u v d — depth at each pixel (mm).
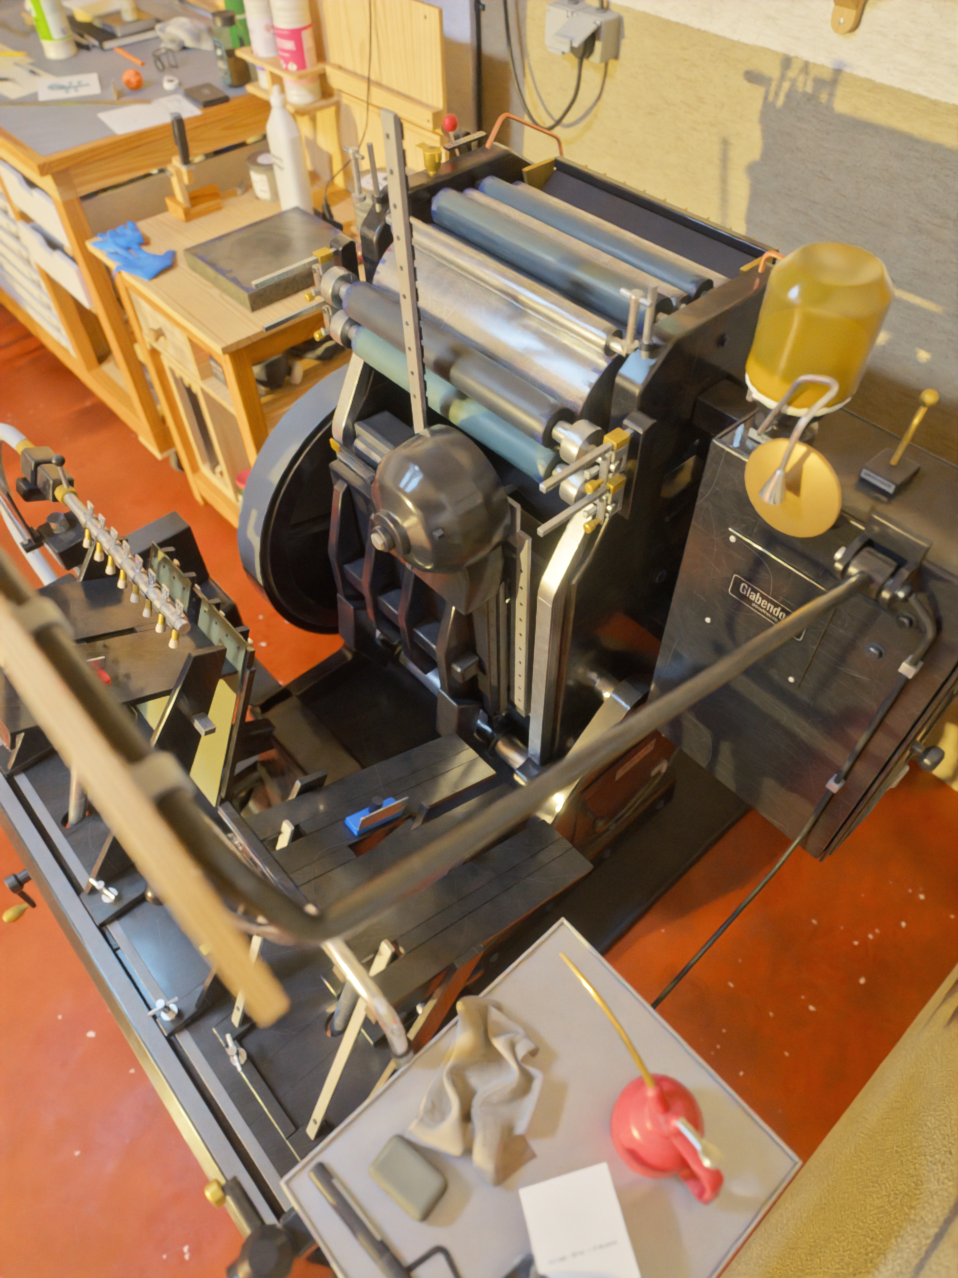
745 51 1442
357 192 1093
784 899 1831
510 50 1758
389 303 1086
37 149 1926
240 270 1842
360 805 990
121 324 2246
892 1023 1672
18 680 338
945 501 833
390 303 1085
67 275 2216
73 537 1263
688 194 1673
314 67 1931
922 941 1770
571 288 1016
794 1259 1096
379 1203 721
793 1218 1281
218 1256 1456
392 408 1342
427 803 1026
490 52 1855
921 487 846
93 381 2700
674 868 1873
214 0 2463
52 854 1293
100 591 1228
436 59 1698
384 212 1126
